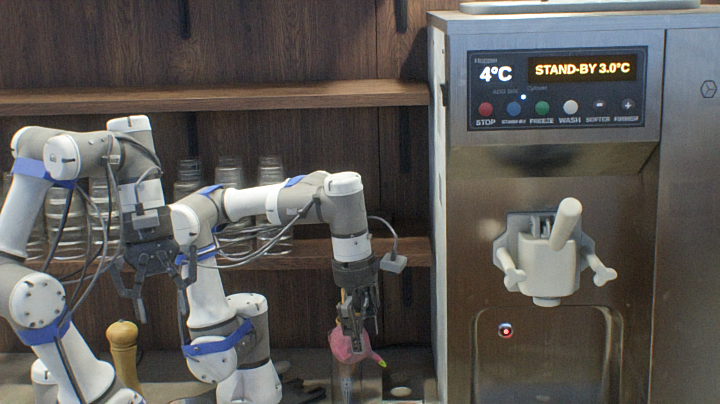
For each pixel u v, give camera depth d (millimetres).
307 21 1870
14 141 1323
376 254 1693
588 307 1436
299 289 2008
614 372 1435
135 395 1339
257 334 1641
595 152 1256
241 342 1571
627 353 1405
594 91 1205
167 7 1871
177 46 1890
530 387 1471
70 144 1216
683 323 1280
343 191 1413
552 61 1197
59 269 1712
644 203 1307
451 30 1191
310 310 2018
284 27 1874
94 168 1245
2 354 2057
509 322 1446
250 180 1953
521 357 1460
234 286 2010
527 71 1201
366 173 1941
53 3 1876
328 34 1875
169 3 1869
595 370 1461
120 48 1894
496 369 1466
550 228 1275
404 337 2027
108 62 1902
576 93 1206
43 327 1208
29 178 1290
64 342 1251
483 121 1219
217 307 1545
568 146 1236
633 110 1209
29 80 1916
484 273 1381
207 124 1927
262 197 1574
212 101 1628
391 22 1865
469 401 1432
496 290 1387
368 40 1875
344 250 1446
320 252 1718
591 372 1462
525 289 1318
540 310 1440
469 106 1215
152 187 1304
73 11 1879
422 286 1998
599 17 1182
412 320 2017
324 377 1880
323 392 1775
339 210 1424
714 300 1271
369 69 1889
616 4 1376
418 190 1947
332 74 1894
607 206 1351
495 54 1197
